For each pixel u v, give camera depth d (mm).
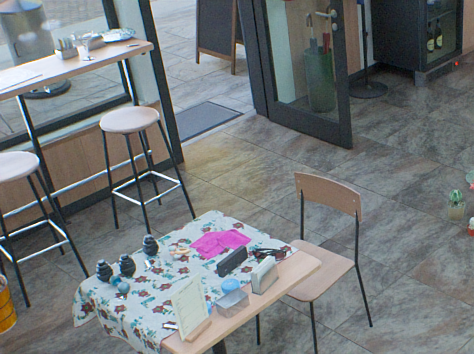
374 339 3573
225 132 5683
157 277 2828
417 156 5208
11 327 3760
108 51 4252
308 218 4553
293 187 4896
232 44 6626
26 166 3686
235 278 2802
